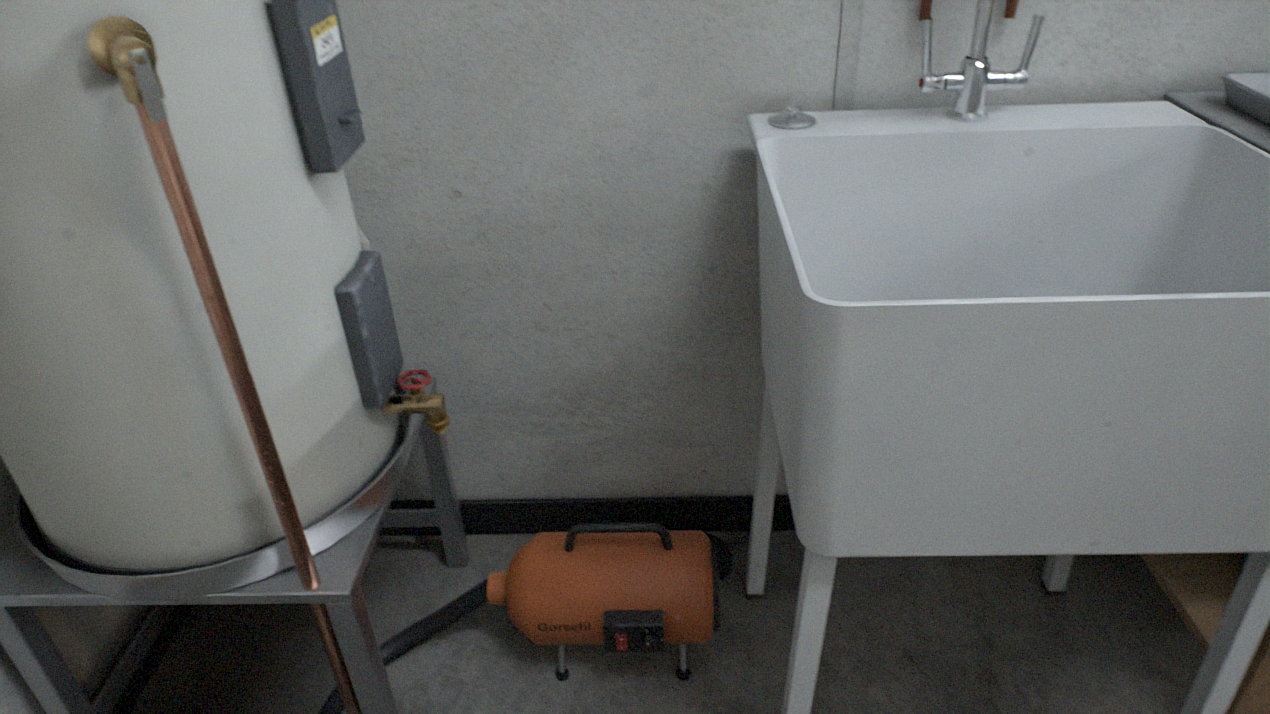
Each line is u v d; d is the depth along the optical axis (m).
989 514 0.912
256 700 1.455
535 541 1.449
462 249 1.439
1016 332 0.775
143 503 1.002
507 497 1.734
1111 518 0.912
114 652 1.424
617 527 1.396
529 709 1.421
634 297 1.482
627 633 1.368
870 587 1.618
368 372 1.125
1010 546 0.940
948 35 1.240
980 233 1.231
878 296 1.283
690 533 1.463
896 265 1.258
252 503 1.053
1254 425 0.834
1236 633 1.034
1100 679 1.430
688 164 1.352
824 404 0.833
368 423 1.175
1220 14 1.218
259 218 0.933
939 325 0.772
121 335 0.893
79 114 0.784
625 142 1.335
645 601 1.382
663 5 1.226
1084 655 1.471
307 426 1.067
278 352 1.001
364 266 1.110
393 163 1.360
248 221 0.923
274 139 0.928
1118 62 1.256
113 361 0.904
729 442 1.648
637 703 1.423
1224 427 0.836
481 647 1.532
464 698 1.444
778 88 1.286
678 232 1.415
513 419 1.628
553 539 1.454
